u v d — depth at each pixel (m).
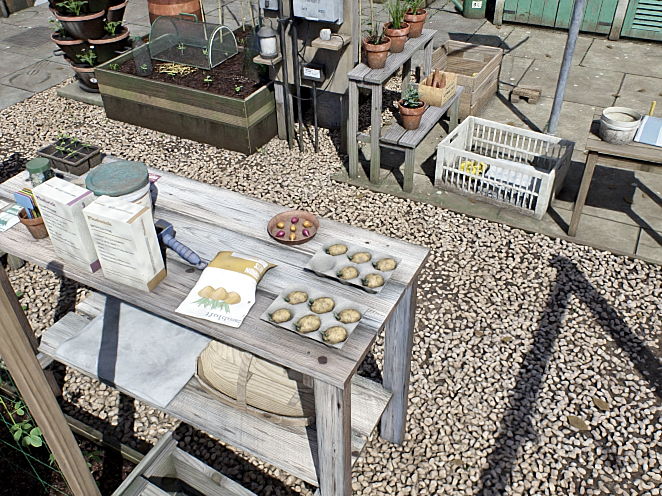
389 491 1.767
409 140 2.849
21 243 1.521
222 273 1.348
